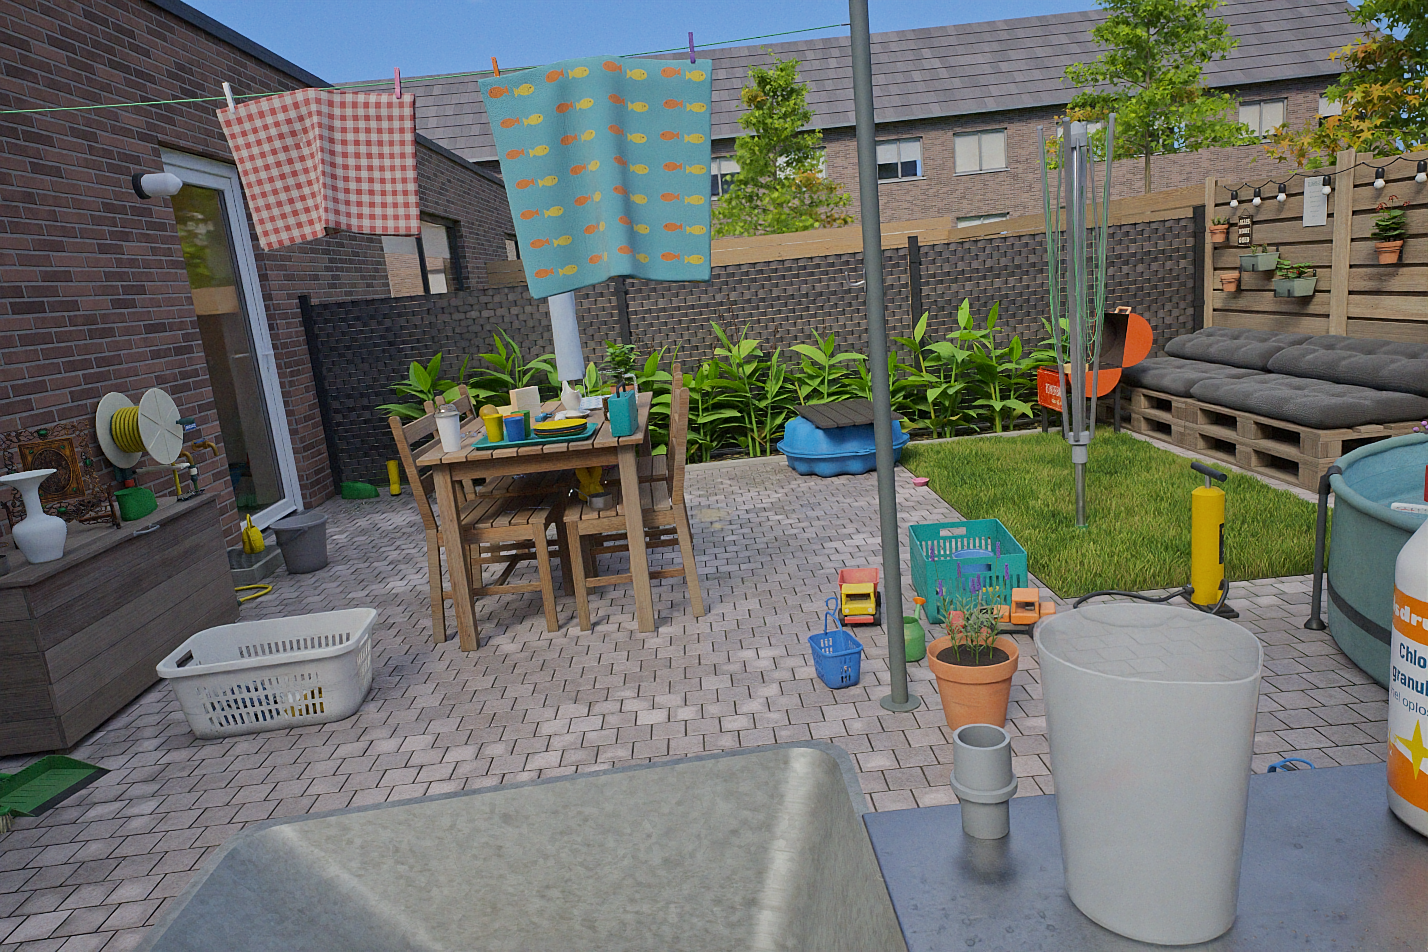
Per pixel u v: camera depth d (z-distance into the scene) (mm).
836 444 5794
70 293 4177
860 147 2490
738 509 5315
